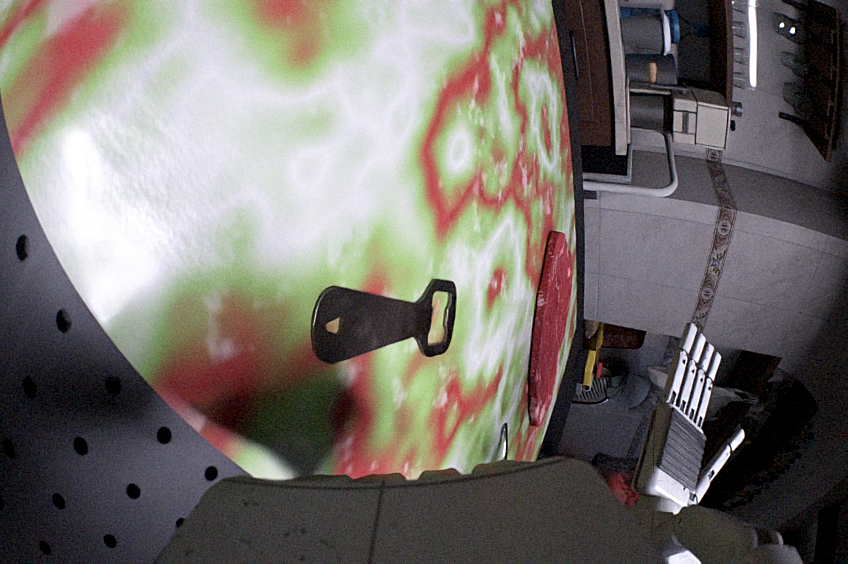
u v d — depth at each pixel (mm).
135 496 64
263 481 53
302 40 105
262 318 112
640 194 721
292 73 105
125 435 63
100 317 56
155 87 61
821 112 417
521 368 409
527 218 357
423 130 181
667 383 291
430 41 173
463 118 217
